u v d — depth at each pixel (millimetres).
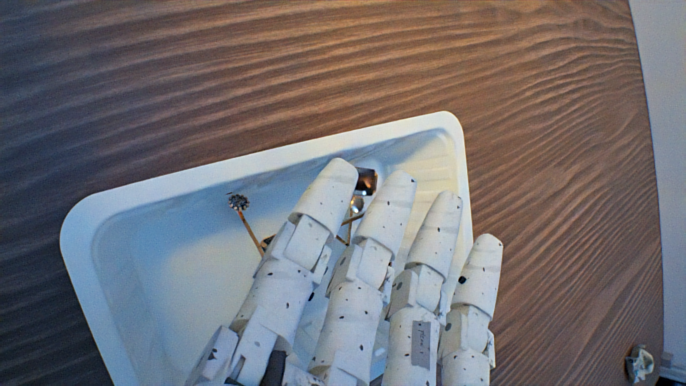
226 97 174
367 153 180
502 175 291
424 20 243
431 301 116
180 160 164
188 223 160
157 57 157
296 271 92
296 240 99
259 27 182
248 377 69
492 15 283
